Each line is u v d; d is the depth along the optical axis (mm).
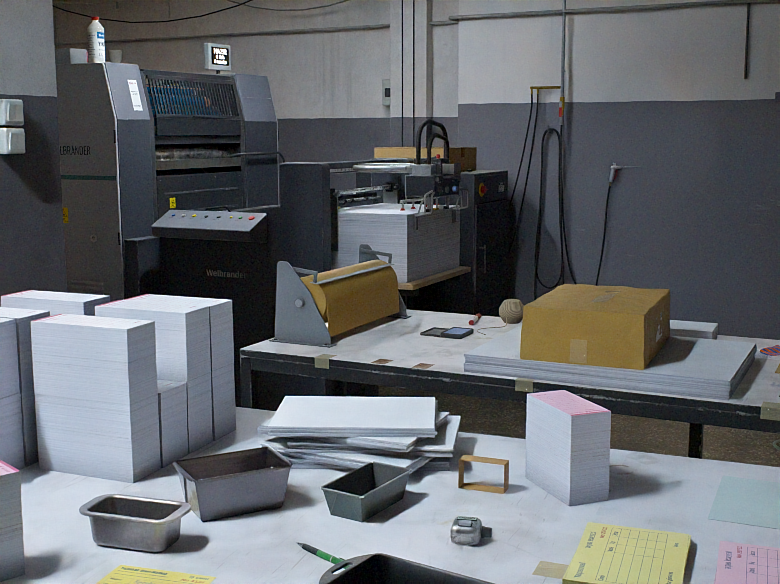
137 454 1754
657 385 2536
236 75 6458
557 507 1629
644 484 1734
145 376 1763
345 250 5334
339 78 7397
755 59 5883
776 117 5876
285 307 3161
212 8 7803
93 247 5586
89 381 1750
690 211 6170
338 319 3192
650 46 6138
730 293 6131
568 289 2948
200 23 7872
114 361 1724
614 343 2588
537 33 6439
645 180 6265
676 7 6039
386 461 1758
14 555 1370
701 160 6099
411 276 5242
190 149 6098
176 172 6304
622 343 2580
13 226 2904
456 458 1877
